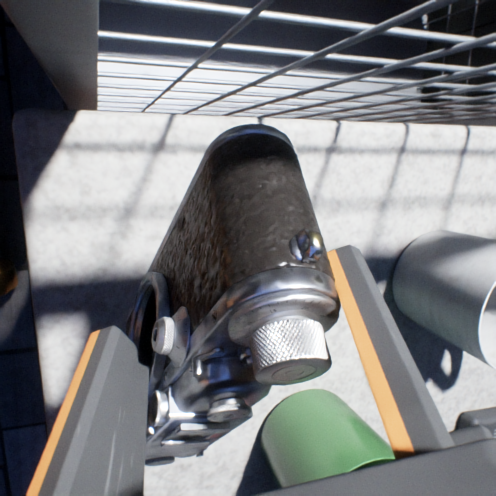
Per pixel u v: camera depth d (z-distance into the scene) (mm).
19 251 948
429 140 287
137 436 111
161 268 151
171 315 130
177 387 120
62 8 108
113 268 236
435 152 291
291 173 111
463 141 297
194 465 283
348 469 222
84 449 90
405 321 316
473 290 235
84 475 88
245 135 116
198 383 110
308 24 162
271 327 89
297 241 94
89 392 101
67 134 213
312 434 253
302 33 625
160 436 133
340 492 52
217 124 238
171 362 123
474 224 318
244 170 108
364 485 51
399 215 293
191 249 122
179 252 133
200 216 119
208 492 292
